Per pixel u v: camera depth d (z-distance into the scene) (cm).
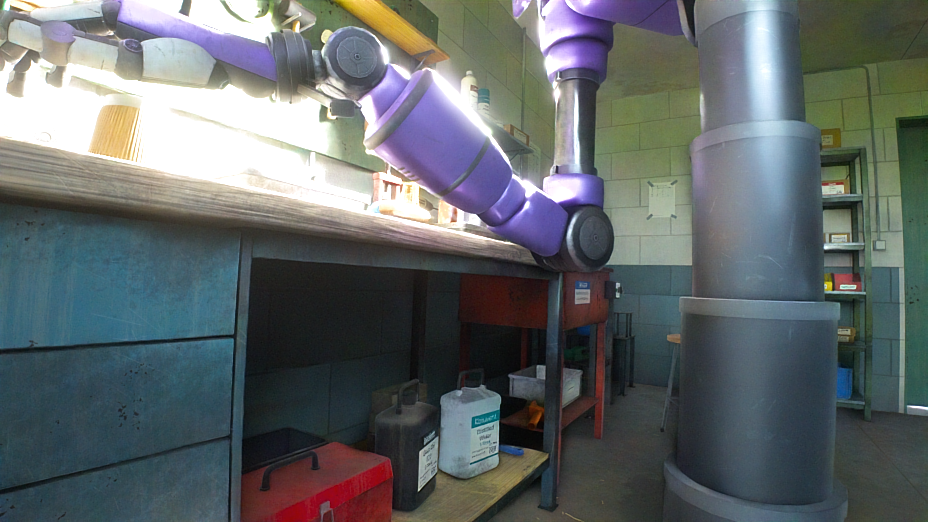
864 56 287.0
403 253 85.2
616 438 229.4
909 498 153.2
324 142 145.5
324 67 53.5
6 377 36.1
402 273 185.5
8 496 35.6
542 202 69.9
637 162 380.4
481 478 132.3
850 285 271.3
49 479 39.1
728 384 39.4
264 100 126.1
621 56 318.6
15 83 42.9
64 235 40.2
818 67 309.3
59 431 39.4
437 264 94.8
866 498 155.5
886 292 283.0
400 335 184.1
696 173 45.8
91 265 42.3
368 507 95.5
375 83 56.3
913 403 284.6
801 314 37.0
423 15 191.6
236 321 56.5
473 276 196.3
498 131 228.7
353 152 156.7
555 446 154.5
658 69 334.2
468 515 109.9
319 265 148.5
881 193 288.3
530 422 177.5
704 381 41.5
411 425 111.4
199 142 113.7
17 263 37.0
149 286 47.1
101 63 39.2
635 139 382.7
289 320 138.1
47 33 35.4
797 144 39.4
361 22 159.4
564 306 174.9
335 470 94.7
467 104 211.6
